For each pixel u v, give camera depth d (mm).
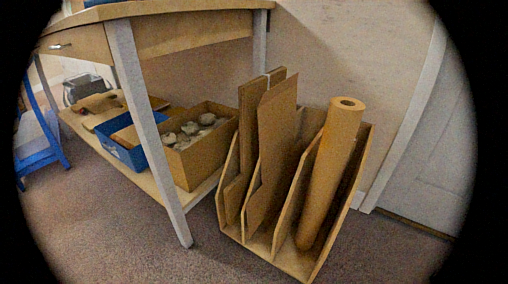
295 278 738
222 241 871
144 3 367
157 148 546
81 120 1294
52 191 1081
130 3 346
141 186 805
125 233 891
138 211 995
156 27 467
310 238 731
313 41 748
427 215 848
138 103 457
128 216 969
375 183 865
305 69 821
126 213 983
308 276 704
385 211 973
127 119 1102
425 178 798
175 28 511
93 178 1184
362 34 641
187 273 756
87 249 811
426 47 546
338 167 524
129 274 740
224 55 1018
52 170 1236
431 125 686
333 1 639
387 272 727
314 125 887
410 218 910
